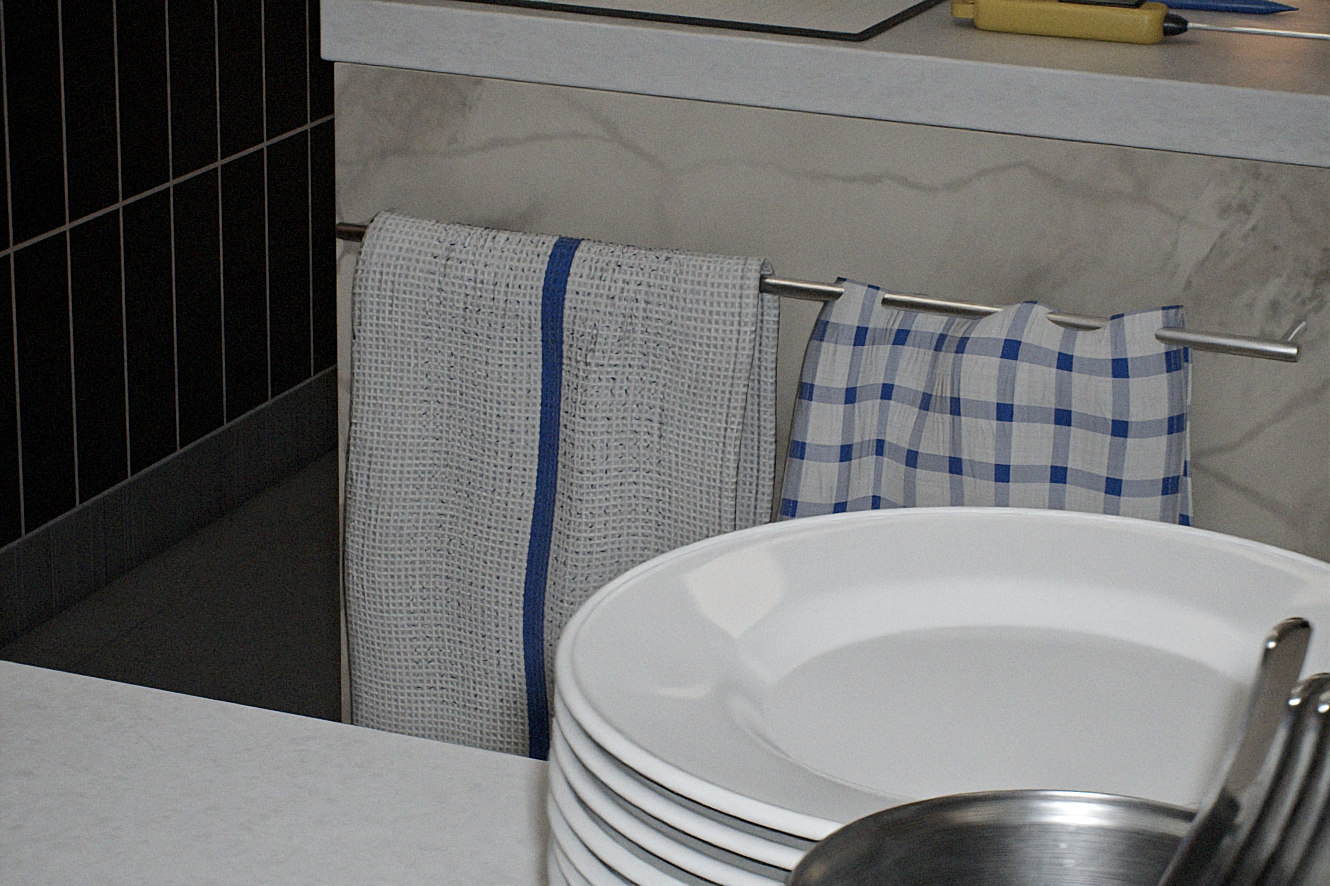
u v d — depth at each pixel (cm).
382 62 208.1
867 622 82.3
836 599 82.5
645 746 72.1
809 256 200.9
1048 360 189.7
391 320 204.4
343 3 208.0
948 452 193.0
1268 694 56.2
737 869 69.9
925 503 194.9
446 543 208.3
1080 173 193.1
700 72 200.3
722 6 205.7
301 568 373.4
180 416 377.1
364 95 209.2
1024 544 85.2
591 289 199.1
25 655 347.8
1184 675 80.1
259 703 337.0
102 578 366.2
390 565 209.2
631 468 201.7
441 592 209.5
